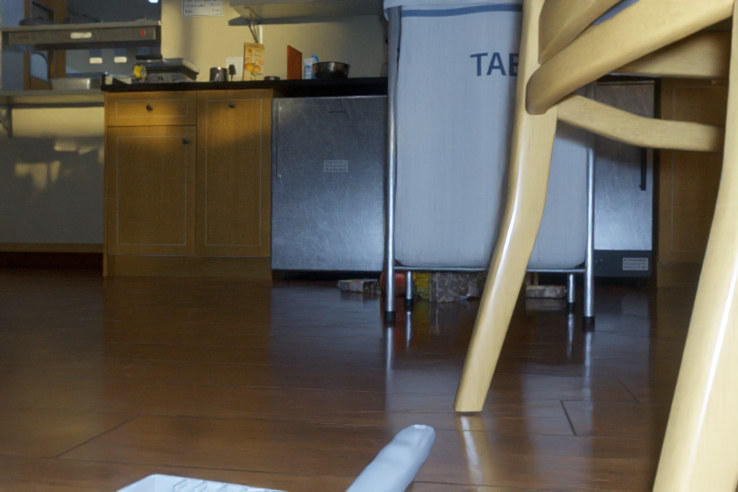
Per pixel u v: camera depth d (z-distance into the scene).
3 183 4.308
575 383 0.941
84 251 4.202
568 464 0.597
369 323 1.601
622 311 1.942
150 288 2.656
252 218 3.363
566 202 1.622
